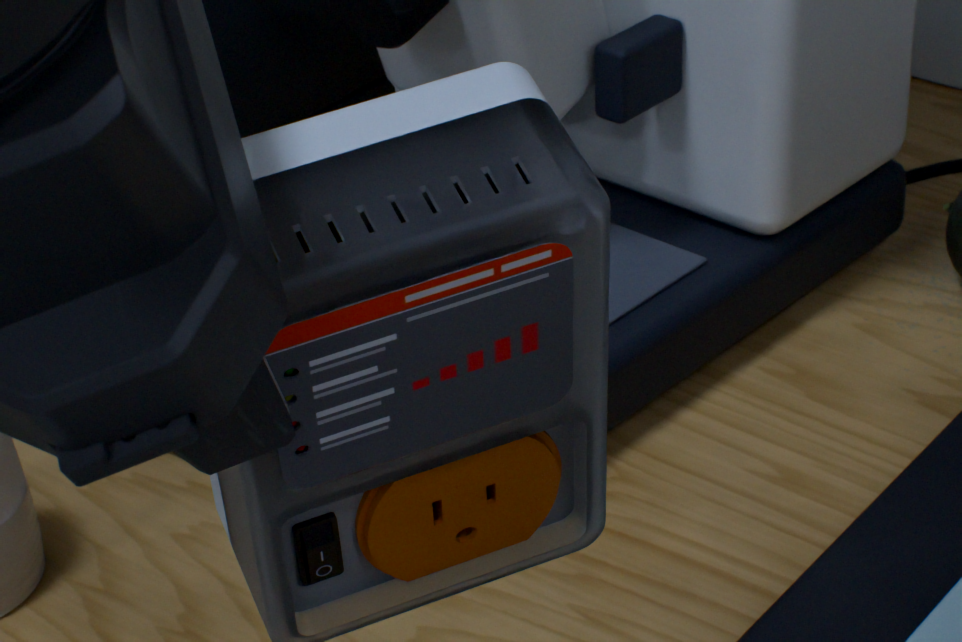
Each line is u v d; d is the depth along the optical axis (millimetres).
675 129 855
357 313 435
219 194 369
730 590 738
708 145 848
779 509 776
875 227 905
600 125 881
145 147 344
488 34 788
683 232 865
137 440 372
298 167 444
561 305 458
